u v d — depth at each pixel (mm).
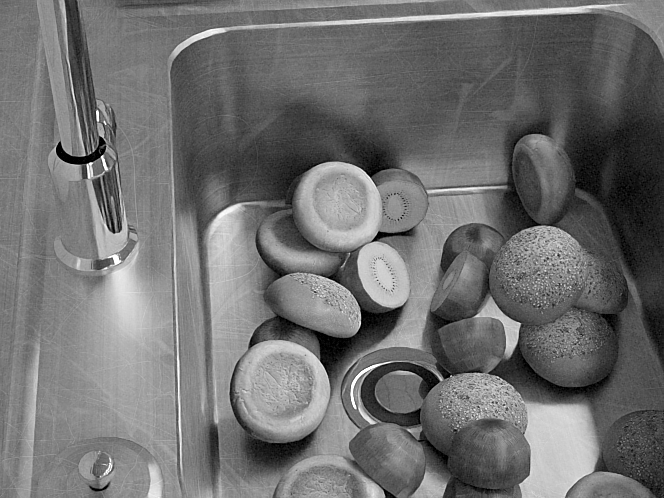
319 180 1041
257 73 1053
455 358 969
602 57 1070
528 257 984
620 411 980
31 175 899
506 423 897
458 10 1044
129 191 891
